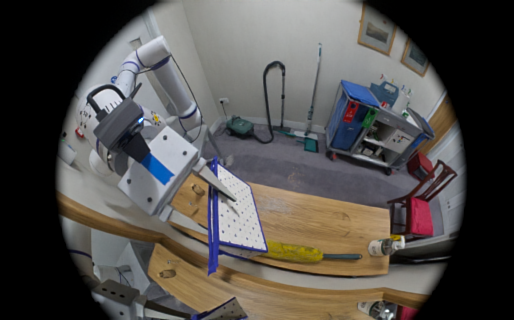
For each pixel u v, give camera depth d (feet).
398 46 1.207
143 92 2.530
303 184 4.808
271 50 3.302
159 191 0.416
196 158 0.580
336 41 2.299
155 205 0.397
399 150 3.147
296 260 1.383
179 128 2.706
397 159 3.597
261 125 6.696
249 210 0.866
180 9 1.488
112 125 0.167
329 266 1.347
